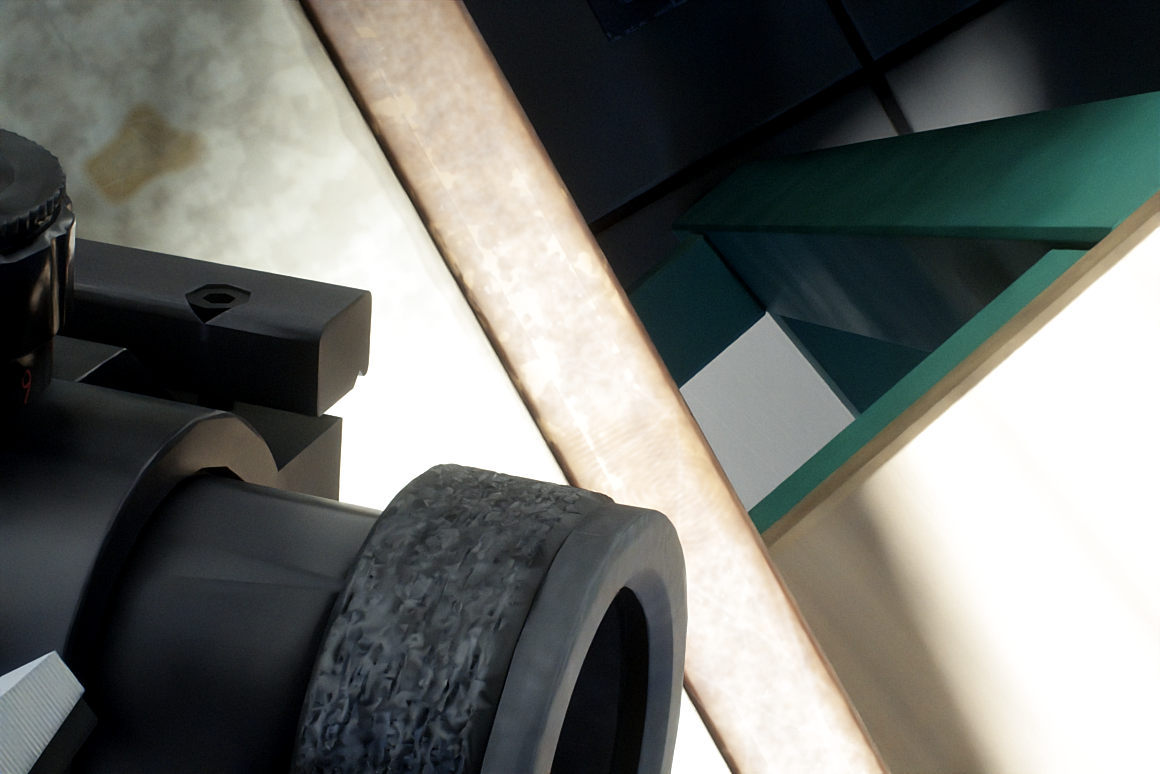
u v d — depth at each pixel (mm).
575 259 244
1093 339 400
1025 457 401
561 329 244
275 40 241
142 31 241
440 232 244
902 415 412
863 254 666
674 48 1122
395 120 243
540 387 245
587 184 1123
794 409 1134
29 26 240
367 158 243
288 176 242
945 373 427
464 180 243
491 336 246
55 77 240
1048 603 402
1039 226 465
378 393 244
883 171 708
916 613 401
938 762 402
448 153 243
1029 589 402
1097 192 451
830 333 989
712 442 1133
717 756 248
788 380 1133
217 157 242
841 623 400
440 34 242
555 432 246
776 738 248
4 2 240
